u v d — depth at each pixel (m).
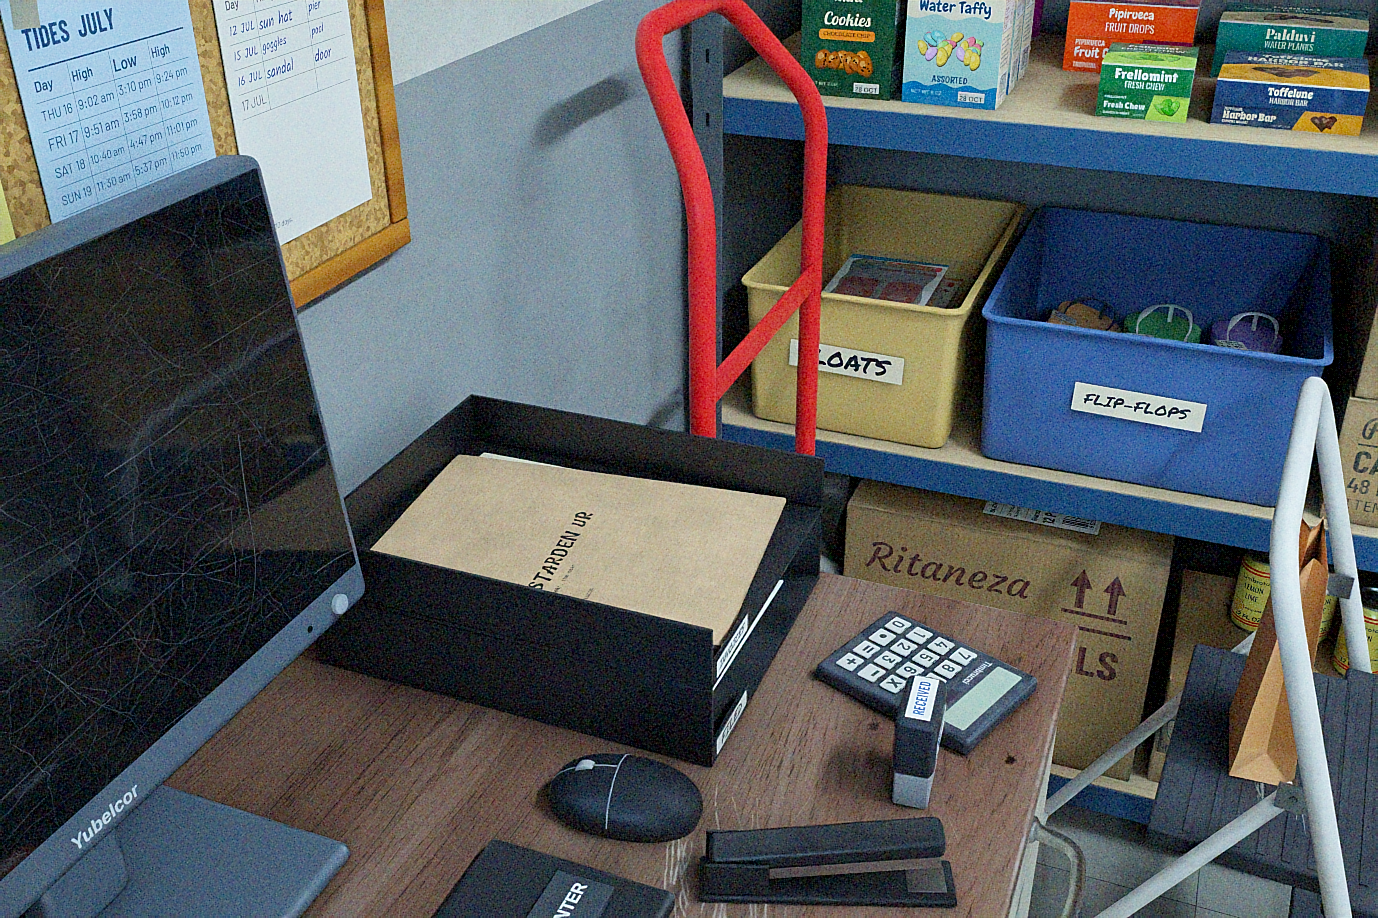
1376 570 1.564
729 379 1.311
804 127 1.466
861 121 1.557
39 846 0.716
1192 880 1.831
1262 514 1.595
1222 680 1.479
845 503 2.101
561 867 0.846
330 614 0.931
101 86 0.779
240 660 0.849
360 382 1.107
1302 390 1.329
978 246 2.041
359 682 1.031
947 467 1.718
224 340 0.813
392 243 1.080
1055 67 1.717
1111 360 1.591
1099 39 1.667
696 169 1.170
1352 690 1.462
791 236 1.880
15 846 0.701
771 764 0.946
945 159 2.050
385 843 0.883
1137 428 1.620
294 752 0.962
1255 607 1.903
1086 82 1.645
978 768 0.940
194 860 0.853
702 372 1.246
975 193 2.056
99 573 0.738
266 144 0.921
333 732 0.981
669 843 0.880
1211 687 1.471
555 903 0.815
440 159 1.162
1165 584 1.700
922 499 1.832
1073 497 1.669
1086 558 1.725
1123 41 1.657
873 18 1.539
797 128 1.591
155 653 0.781
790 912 0.829
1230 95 1.452
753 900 0.832
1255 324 1.838
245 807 0.914
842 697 1.009
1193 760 1.369
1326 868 1.165
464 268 1.231
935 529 1.791
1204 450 1.602
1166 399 1.586
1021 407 1.665
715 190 1.664
